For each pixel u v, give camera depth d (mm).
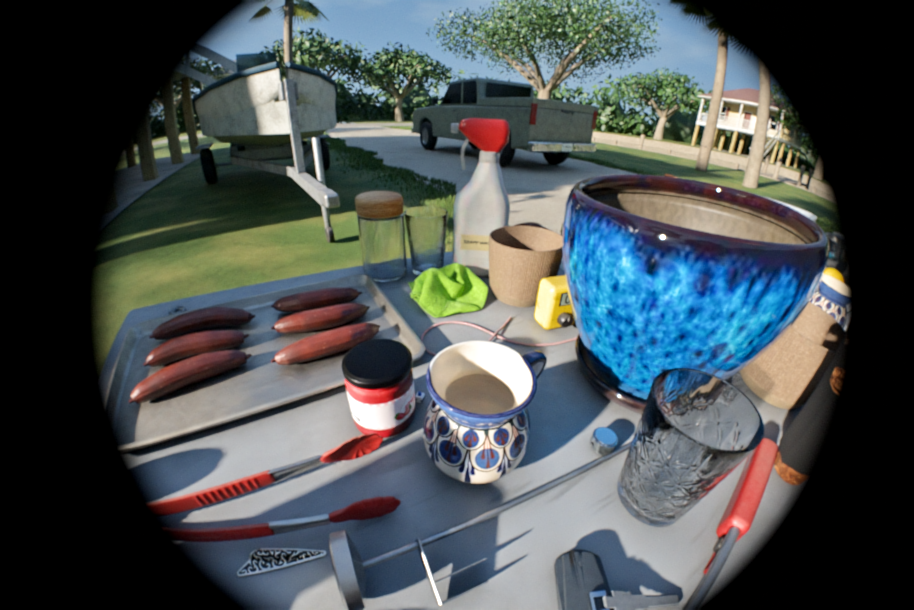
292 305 489
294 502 259
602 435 314
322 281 567
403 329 466
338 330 420
